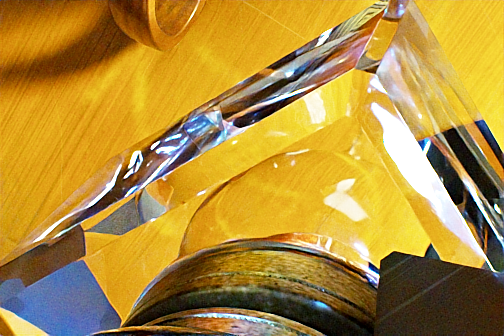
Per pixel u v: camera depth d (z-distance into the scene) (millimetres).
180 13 239
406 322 66
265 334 82
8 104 274
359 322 87
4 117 276
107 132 267
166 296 91
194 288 90
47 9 265
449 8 233
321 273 91
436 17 235
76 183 273
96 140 268
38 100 271
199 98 257
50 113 271
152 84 260
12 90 273
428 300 67
